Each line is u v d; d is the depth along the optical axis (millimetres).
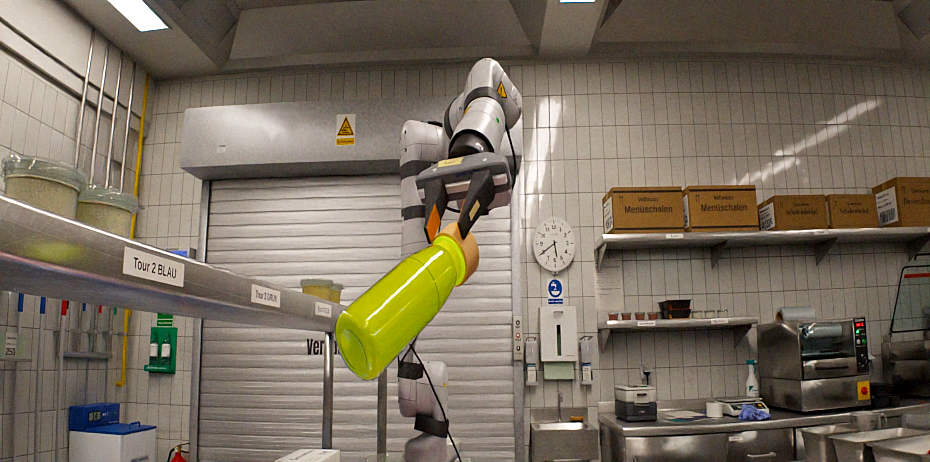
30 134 2834
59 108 3078
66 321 3131
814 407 2892
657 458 2841
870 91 3809
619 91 3888
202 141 3591
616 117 3860
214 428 3609
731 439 2858
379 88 3972
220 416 3620
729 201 3428
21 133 2762
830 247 3453
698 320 3308
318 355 3657
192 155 3580
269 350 3673
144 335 3778
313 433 3579
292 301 946
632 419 3060
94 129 3421
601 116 3866
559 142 3851
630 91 3884
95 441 3054
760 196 3731
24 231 365
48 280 460
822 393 2901
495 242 3715
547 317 3557
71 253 418
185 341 3758
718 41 3850
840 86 3824
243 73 4042
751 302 3626
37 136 2893
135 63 3780
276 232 3793
